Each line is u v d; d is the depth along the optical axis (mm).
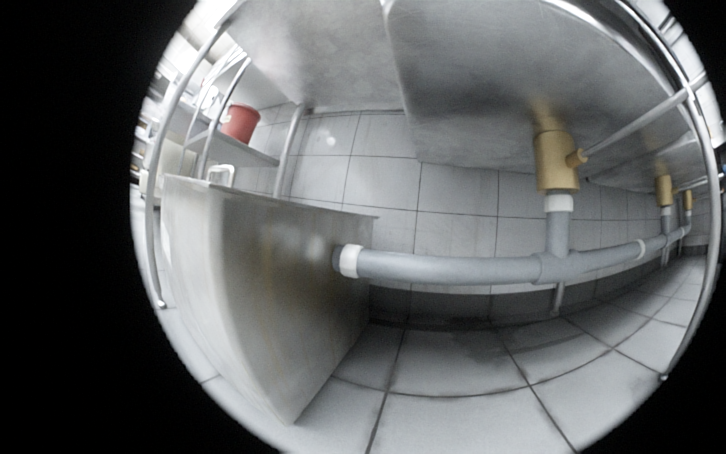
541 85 171
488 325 512
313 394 108
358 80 575
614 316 335
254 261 102
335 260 242
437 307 594
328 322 212
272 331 99
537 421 85
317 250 208
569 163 235
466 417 139
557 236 248
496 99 219
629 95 116
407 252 639
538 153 287
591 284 578
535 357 293
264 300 103
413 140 379
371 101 715
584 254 244
